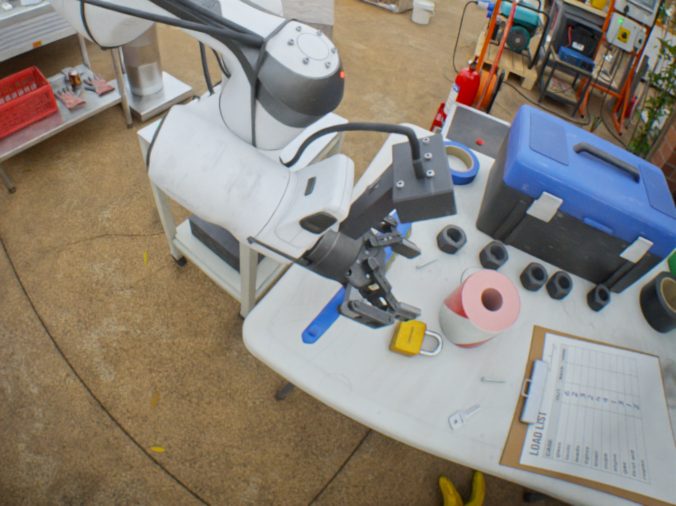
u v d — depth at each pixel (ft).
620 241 0.839
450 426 0.630
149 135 2.523
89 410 1.839
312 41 0.900
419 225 1.603
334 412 2.050
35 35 6.540
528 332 0.903
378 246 1.031
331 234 0.905
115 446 1.544
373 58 8.859
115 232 3.950
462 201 1.724
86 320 2.785
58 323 2.661
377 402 0.811
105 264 3.496
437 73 8.208
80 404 1.872
